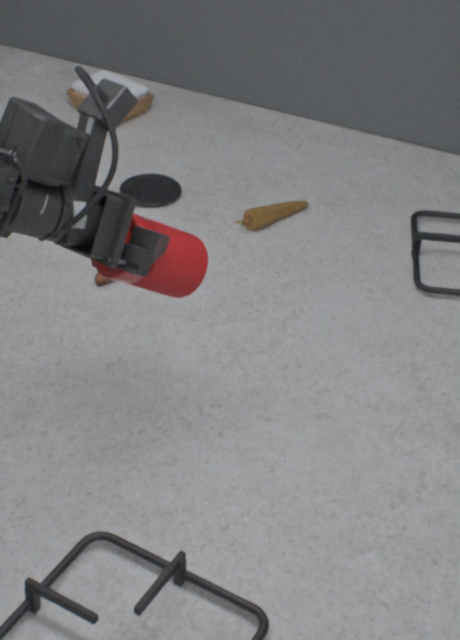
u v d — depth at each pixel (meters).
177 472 1.179
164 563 1.052
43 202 0.974
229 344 1.367
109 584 1.051
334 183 1.716
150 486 1.160
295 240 1.573
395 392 1.305
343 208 1.654
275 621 1.024
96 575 1.059
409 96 1.794
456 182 1.736
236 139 1.824
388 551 1.101
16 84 1.961
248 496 1.154
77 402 1.265
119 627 1.011
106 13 1.962
